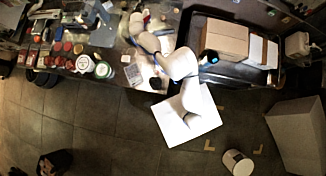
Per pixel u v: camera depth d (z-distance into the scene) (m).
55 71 1.152
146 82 1.142
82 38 1.163
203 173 1.955
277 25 1.066
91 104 2.006
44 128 1.992
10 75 2.040
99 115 1.999
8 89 2.027
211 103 1.174
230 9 1.093
